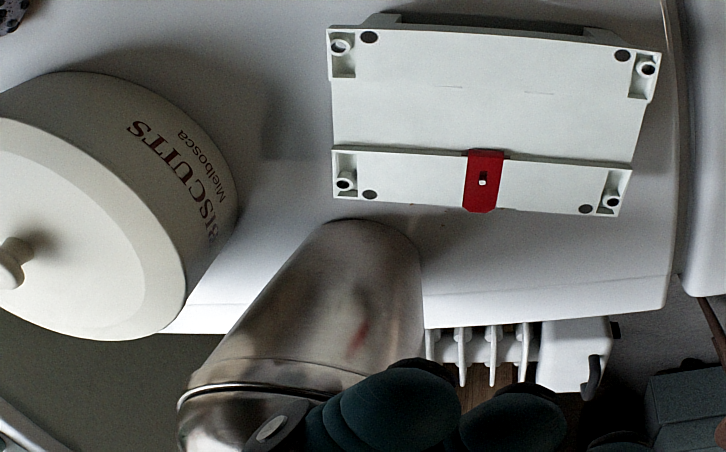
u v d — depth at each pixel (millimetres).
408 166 226
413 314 239
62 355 494
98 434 505
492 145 219
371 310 220
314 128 266
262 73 250
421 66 196
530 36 183
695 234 281
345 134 226
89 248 233
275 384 172
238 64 249
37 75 266
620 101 197
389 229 292
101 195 213
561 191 222
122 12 237
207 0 229
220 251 315
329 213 298
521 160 217
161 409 621
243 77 253
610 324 737
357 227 286
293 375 175
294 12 228
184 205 240
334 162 230
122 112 235
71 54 255
